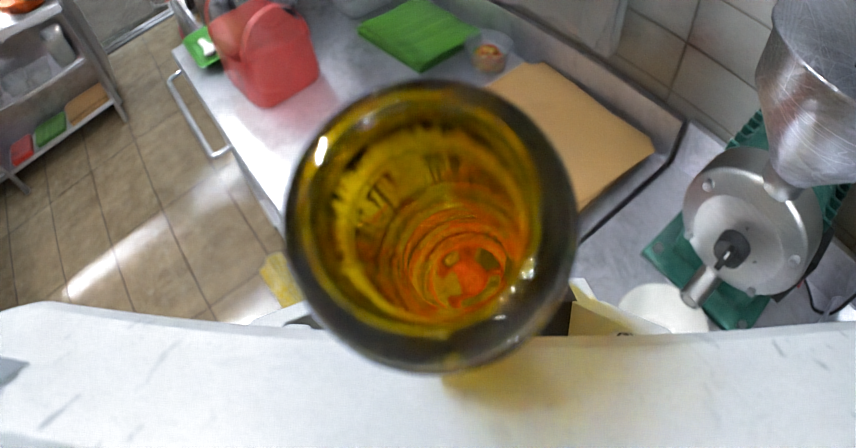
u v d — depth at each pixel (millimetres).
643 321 95
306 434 52
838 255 579
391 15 1060
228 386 60
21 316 72
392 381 63
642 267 692
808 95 280
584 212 763
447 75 962
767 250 443
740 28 553
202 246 1814
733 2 537
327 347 71
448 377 64
